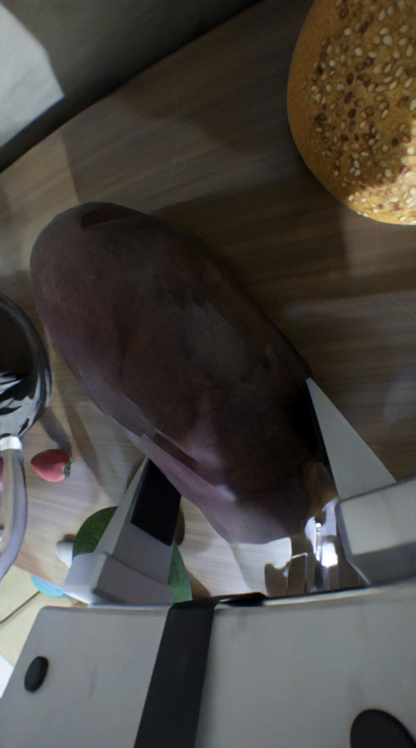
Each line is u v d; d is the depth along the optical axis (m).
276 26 0.073
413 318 0.092
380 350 0.100
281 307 0.109
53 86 0.108
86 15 0.081
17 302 0.162
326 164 0.069
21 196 0.133
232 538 0.090
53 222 0.078
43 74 0.100
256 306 0.090
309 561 0.154
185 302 0.075
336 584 0.154
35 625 0.061
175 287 0.075
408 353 0.097
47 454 0.184
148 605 0.063
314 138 0.067
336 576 0.151
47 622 0.059
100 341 0.073
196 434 0.078
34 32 0.081
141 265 0.070
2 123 0.120
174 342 0.074
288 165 0.088
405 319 0.093
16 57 0.089
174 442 0.081
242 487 0.079
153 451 0.087
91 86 0.114
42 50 0.089
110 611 0.052
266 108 0.084
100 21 0.084
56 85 0.108
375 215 0.074
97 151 0.110
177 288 0.075
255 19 0.074
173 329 0.073
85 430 0.182
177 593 0.153
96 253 0.070
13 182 0.131
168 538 0.096
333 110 0.058
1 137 0.130
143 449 0.090
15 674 0.052
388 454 0.113
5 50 0.085
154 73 0.091
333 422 0.065
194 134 0.095
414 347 0.095
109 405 0.084
